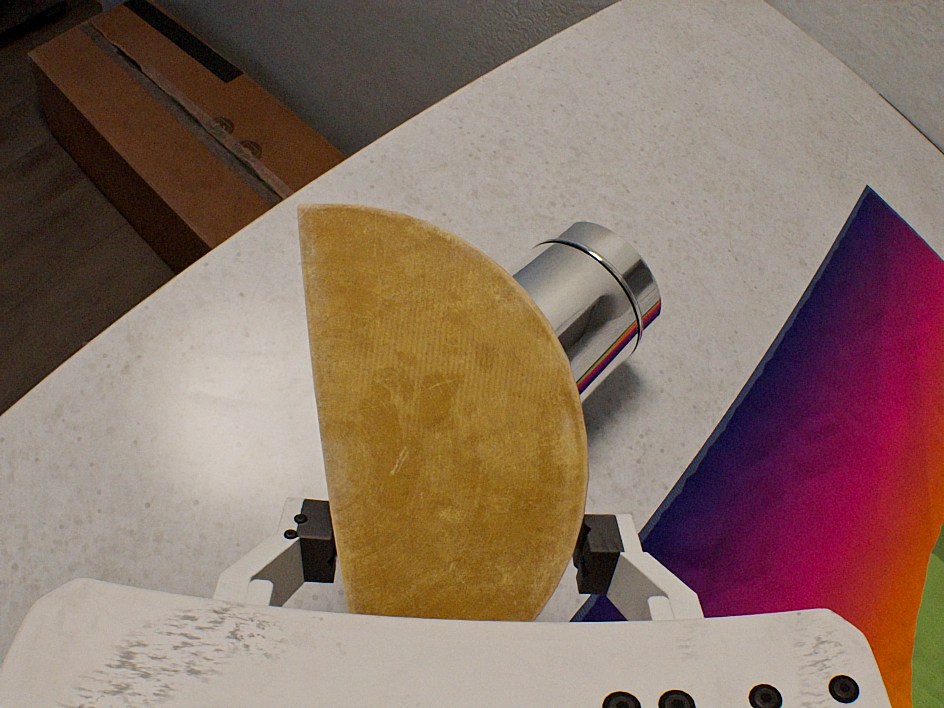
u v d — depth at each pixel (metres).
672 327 0.393
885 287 0.453
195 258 1.197
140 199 1.221
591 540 0.185
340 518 0.176
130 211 1.320
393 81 1.090
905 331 0.438
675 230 0.428
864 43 0.566
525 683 0.134
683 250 0.422
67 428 0.294
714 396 0.377
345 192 0.388
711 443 0.362
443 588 0.177
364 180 0.395
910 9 0.510
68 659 0.121
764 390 0.386
